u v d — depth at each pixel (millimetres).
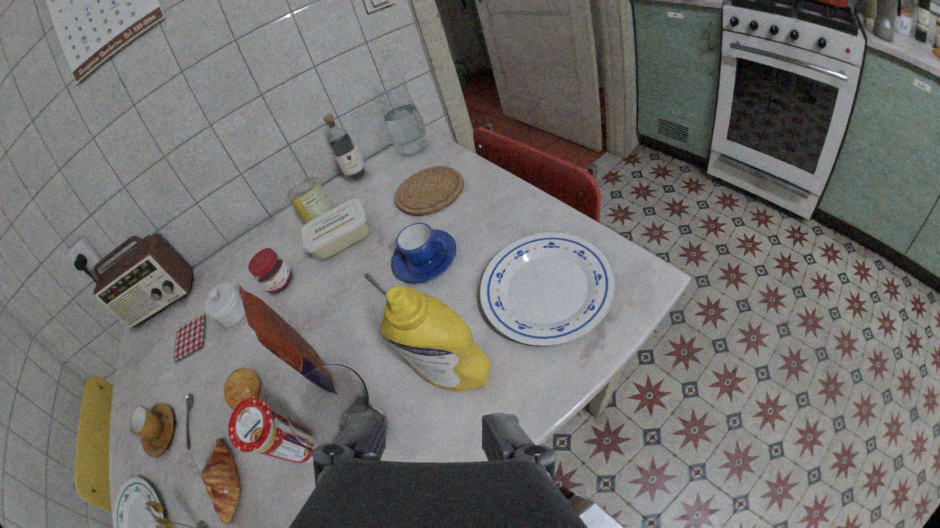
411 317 276
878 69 508
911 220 486
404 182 747
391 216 680
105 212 539
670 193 1472
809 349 648
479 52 3479
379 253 600
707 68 1195
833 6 735
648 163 1690
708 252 1147
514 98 2312
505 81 2294
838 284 740
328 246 604
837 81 670
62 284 465
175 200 658
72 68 387
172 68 562
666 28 1270
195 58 589
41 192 395
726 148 1257
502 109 2518
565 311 409
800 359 644
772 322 803
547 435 292
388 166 850
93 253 518
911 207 482
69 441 285
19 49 264
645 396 819
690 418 700
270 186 804
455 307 467
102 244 546
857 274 708
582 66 1638
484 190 669
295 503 251
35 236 392
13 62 259
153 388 404
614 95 1613
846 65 612
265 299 566
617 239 482
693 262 1141
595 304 393
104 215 538
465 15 3219
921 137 397
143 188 596
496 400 340
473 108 2819
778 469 418
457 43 3295
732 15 947
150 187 608
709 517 420
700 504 468
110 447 266
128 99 515
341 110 847
